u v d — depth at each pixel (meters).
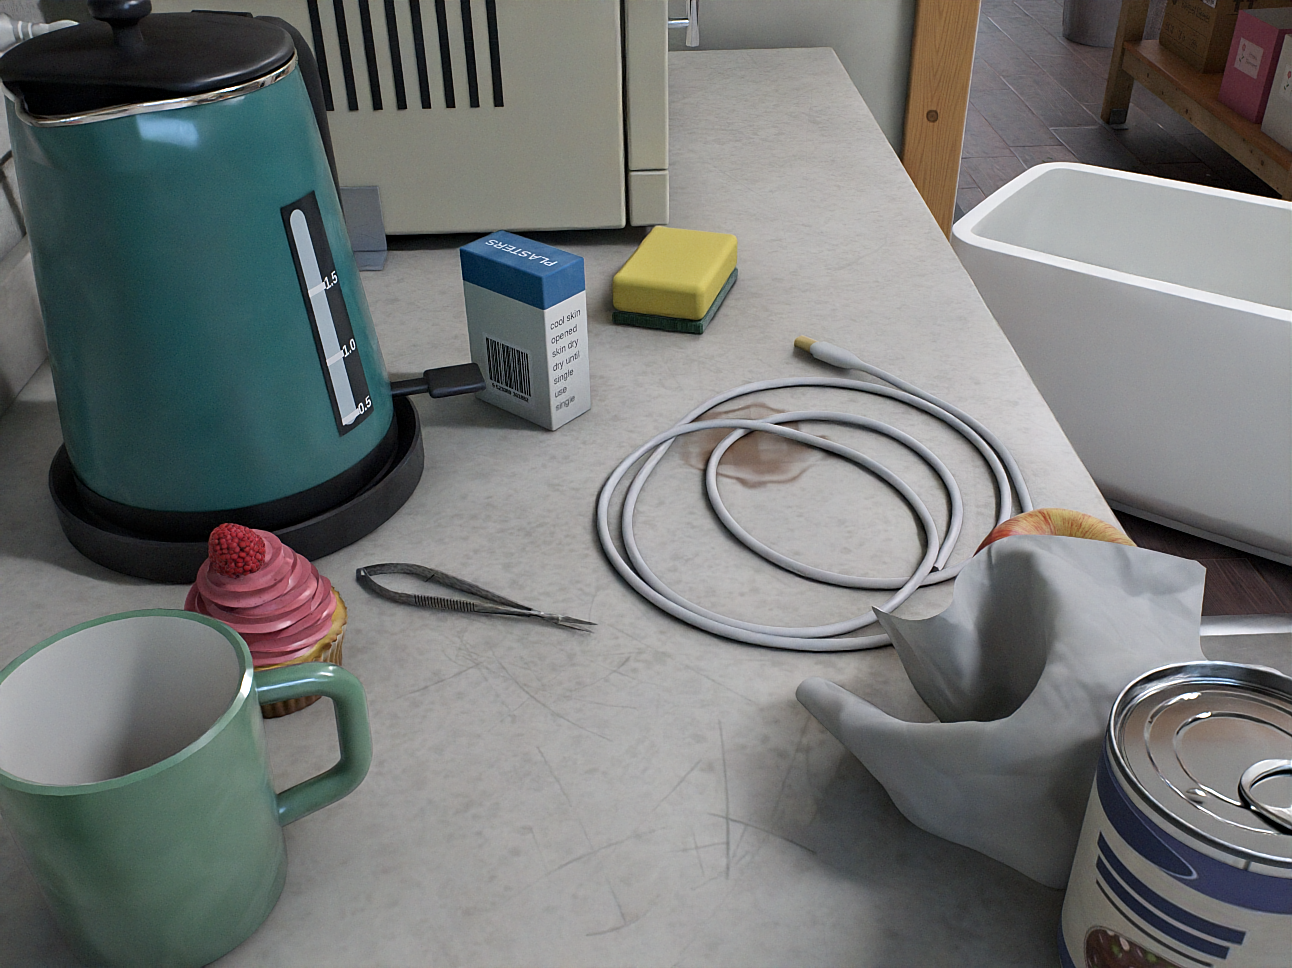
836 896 0.435
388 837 0.459
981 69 4.396
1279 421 1.910
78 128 0.484
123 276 0.522
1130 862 0.354
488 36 0.821
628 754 0.491
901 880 0.440
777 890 0.437
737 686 0.522
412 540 0.611
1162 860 0.343
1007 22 4.911
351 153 0.859
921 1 1.333
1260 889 0.330
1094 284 2.006
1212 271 2.359
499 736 0.500
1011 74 4.339
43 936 0.427
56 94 0.573
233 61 0.514
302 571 0.510
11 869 0.451
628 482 0.650
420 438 0.655
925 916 0.427
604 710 0.512
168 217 0.515
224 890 0.403
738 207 0.963
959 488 0.641
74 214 0.513
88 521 0.593
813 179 1.010
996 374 0.739
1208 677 0.386
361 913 0.432
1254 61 3.074
